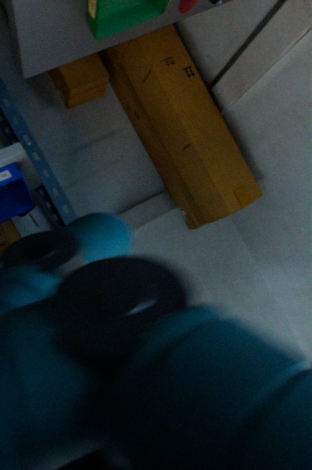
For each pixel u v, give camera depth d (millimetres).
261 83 1072
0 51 1433
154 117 1273
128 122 1536
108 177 1491
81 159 1471
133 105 1356
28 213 1277
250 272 1609
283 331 1621
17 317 70
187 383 55
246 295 1593
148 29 872
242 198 1203
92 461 83
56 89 1473
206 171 1175
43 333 65
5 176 981
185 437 51
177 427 52
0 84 958
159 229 1524
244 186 1214
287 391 52
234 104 1222
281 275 1483
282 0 883
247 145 1267
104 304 69
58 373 61
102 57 1396
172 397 54
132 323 66
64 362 62
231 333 63
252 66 1033
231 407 51
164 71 1174
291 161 1120
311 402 51
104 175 1488
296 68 942
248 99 1152
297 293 1445
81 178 1463
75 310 69
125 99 1399
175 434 52
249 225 1510
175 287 73
